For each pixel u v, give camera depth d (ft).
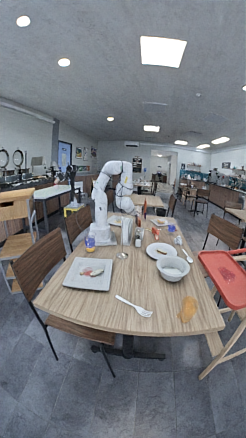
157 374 2.261
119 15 2.215
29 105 7.821
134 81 6.934
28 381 1.383
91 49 3.920
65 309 1.385
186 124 13.889
